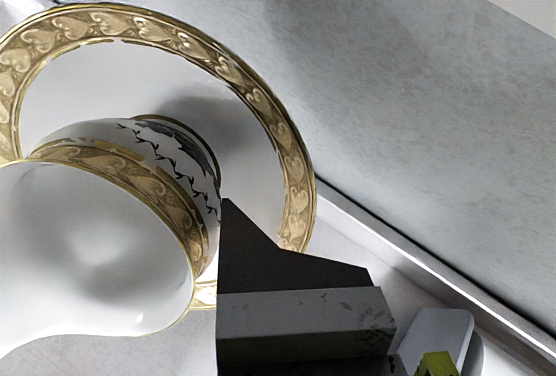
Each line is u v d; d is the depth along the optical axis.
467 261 0.324
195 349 0.367
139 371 0.358
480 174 0.217
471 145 0.202
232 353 0.075
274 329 0.074
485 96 0.170
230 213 0.125
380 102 0.219
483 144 0.196
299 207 0.154
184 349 0.366
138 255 0.174
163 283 0.160
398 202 0.311
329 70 0.223
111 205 0.177
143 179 0.116
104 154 0.116
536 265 0.261
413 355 0.339
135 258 0.173
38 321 0.140
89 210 0.170
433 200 0.274
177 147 0.132
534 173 0.191
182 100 0.156
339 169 0.328
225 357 0.075
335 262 0.096
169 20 0.119
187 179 0.126
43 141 0.126
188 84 0.146
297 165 0.143
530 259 0.260
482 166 0.210
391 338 0.078
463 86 0.173
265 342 0.074
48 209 0.154
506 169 0.201
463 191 0.241
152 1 0.285
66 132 0.123
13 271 0.138
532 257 0.256
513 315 0.338
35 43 0.134
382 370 0.079
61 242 0.158
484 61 0.156
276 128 0.138
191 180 0.128
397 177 0.278
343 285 0.088
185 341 0.369
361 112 0.238
